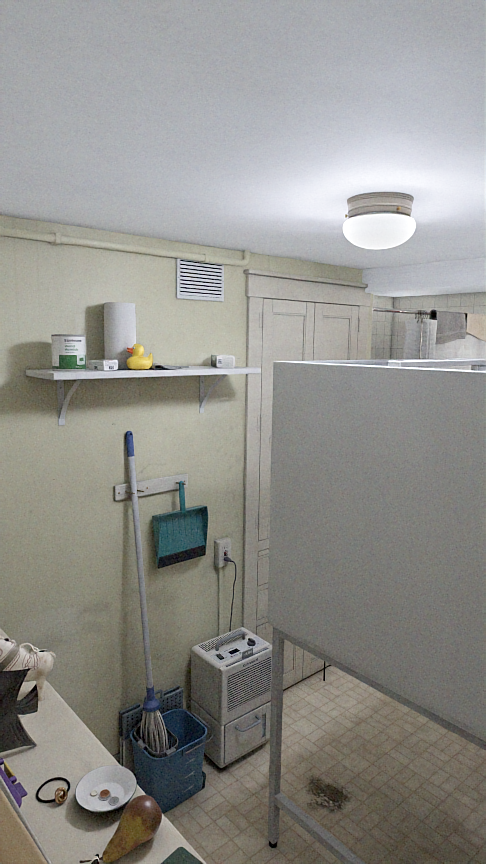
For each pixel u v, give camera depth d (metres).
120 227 1.986
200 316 2.367
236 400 2.550
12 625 2.000
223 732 2.364
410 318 4.652
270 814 2.043
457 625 1.410
